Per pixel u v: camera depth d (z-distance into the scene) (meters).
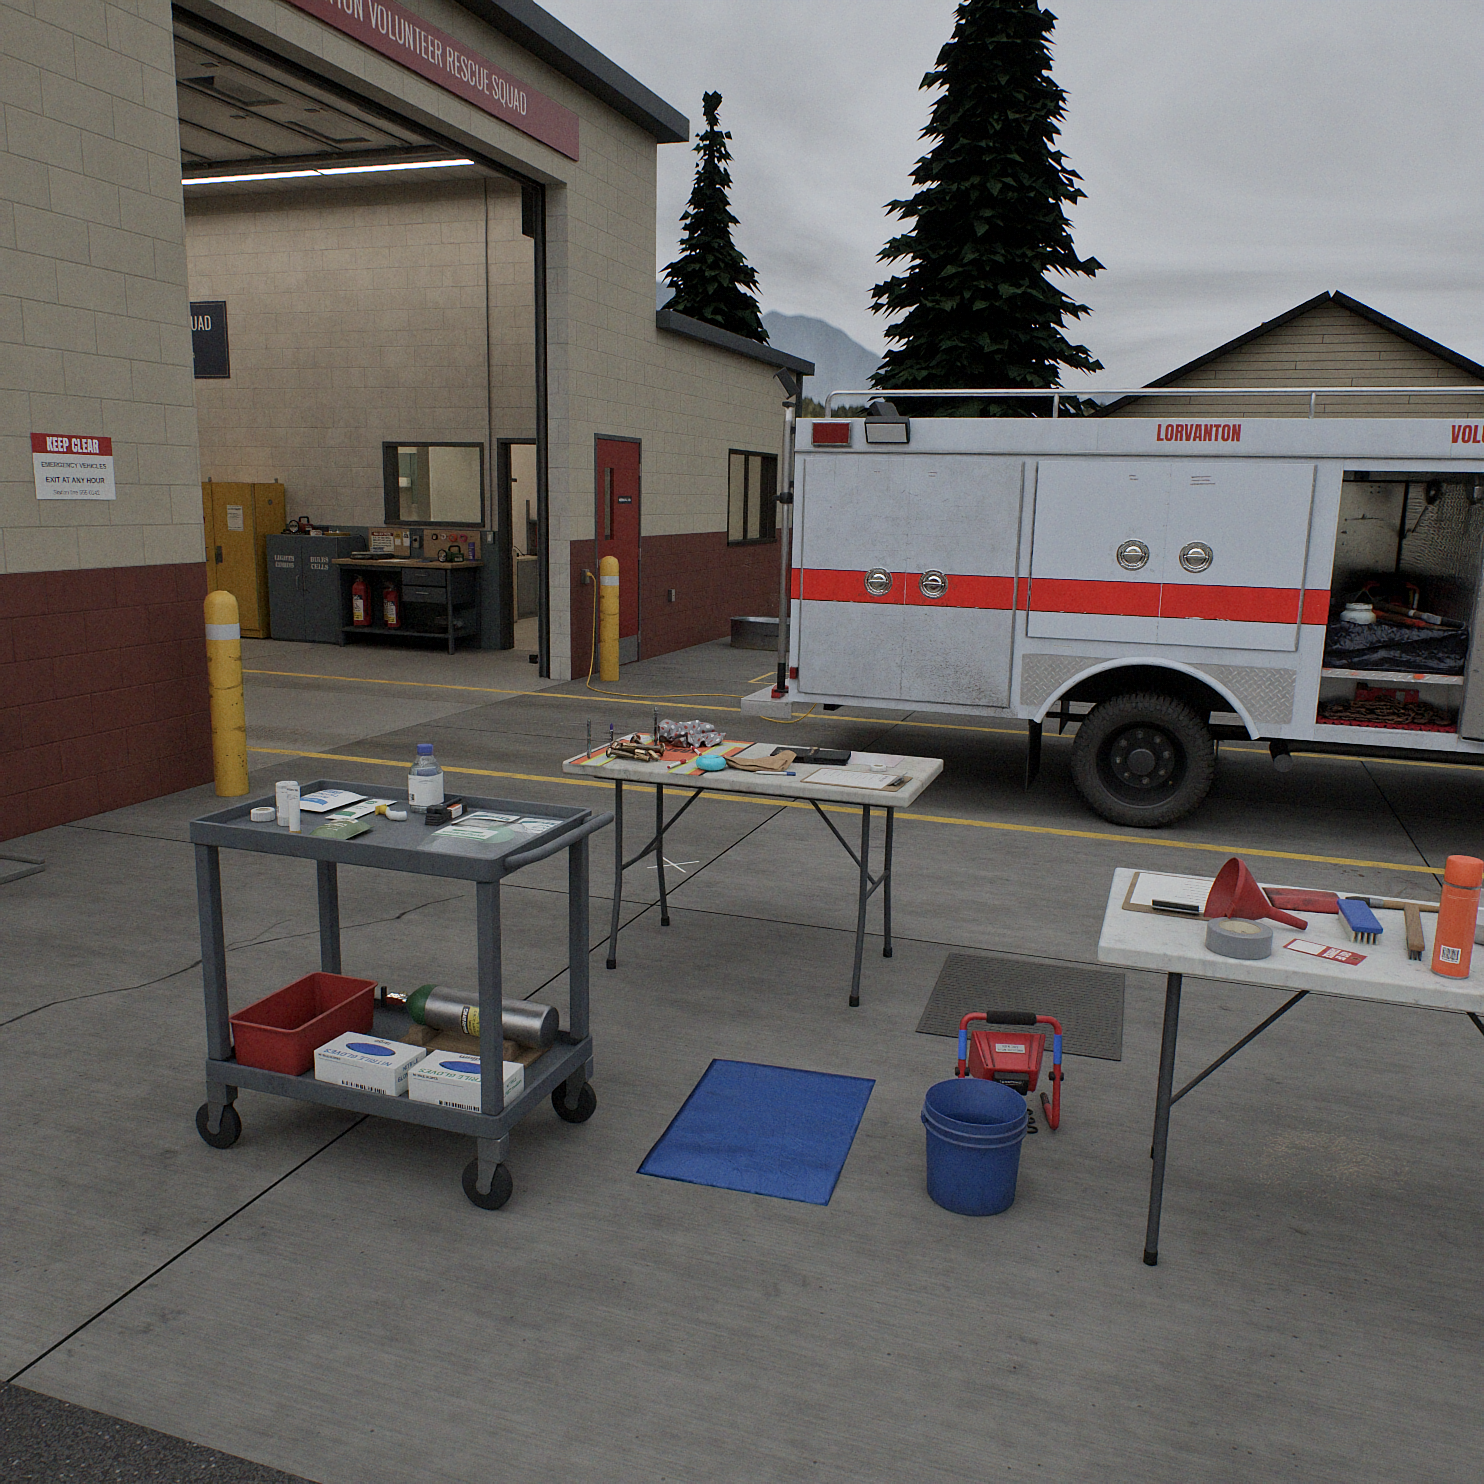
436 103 8.508
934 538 6.464
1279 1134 3.362
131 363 6.280
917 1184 3.078
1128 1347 2.501
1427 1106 3.537
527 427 12.581
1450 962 2.471
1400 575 7.451
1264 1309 2.629
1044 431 6.208
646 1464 2.173
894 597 6.586
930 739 8.754
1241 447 5.932
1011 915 5.085
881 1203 2.992
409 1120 2.935
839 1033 3.933
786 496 6.724
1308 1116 3.464
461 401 12.769
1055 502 6.237
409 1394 2.329
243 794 6.776
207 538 13.483
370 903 5.061
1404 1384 2.413
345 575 13.169
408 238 12.640
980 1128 2.887
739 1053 3.777
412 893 5.197
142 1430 2.226
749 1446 2.220
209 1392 2.323
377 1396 2.322
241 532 13.325
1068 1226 2.914
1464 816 6.890
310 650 12.734
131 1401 2.296
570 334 10.561
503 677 11.197
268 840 2.925
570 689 10.605
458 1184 3.034
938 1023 4.010
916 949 4.679
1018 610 6.403
